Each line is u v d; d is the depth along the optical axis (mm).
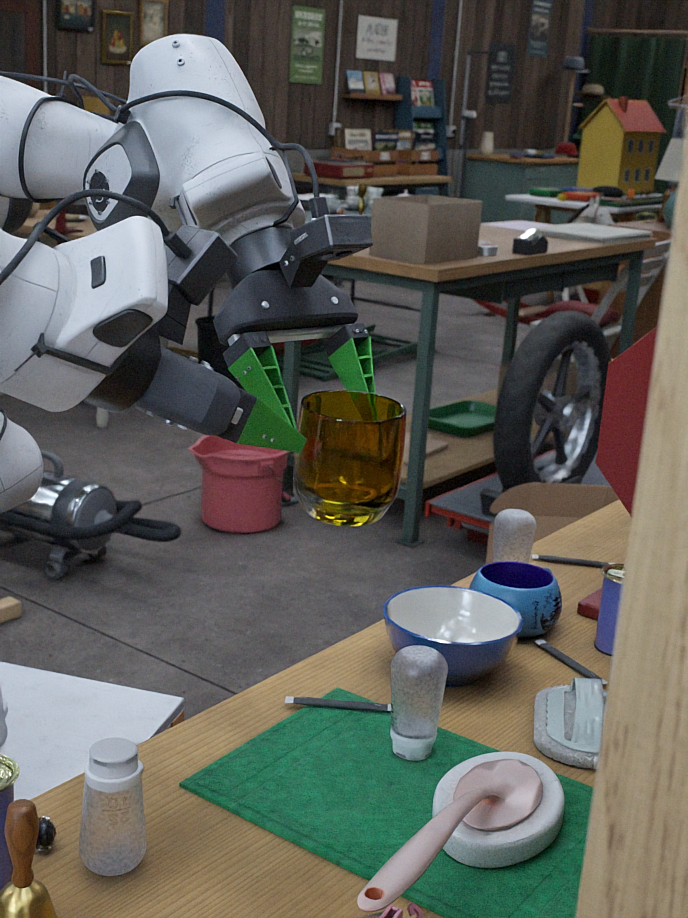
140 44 7454
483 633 1347
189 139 921
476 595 1357
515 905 938
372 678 1291
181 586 3436
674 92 11406
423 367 3693
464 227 3757
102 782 917
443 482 4495
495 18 10522
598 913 421
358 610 3354
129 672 2926
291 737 1157
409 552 3797
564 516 3232
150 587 3416
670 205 5286
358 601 3412
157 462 4511
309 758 1123
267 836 1010
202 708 2782
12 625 3131
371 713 1210
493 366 6458
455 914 923
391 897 800
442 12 9878
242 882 951
